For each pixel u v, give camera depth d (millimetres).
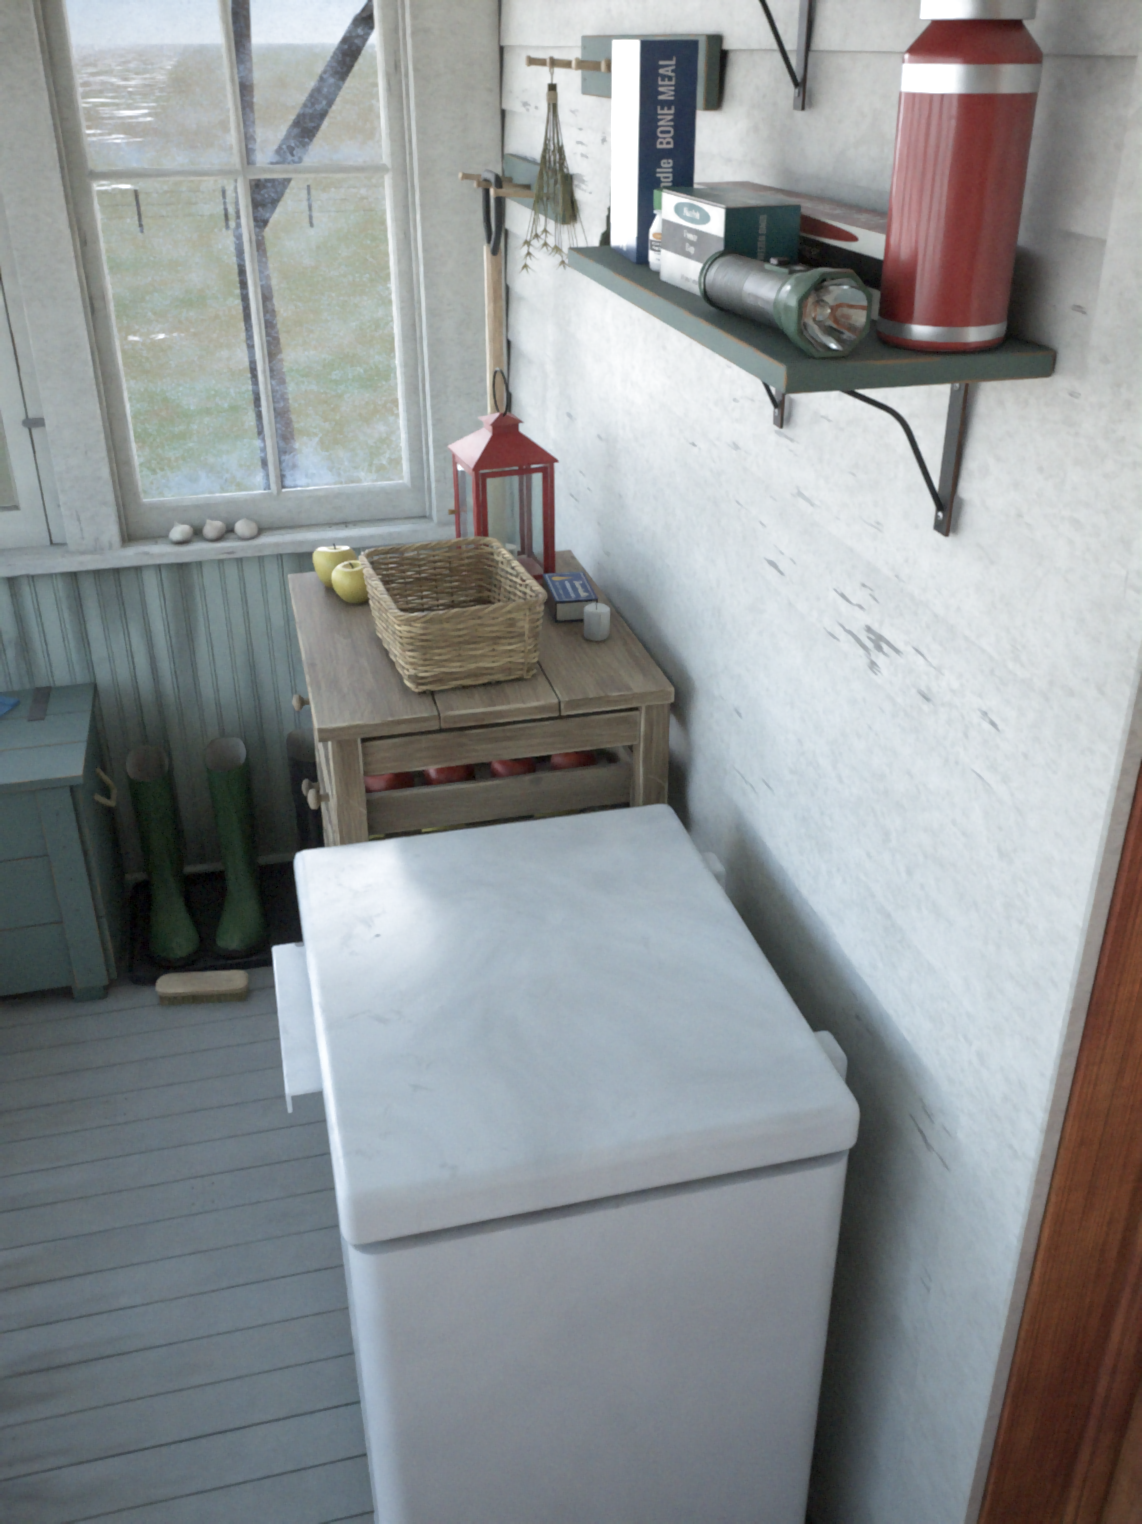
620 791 1921
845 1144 1238
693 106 1242
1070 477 929
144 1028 2627
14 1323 2023
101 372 2639
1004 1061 1112
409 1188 1140
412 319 2739
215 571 2820
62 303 2517
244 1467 1818
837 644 1353
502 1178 1155
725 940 1448
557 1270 1219
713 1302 1292
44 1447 1845
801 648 1457
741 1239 1261
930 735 1201
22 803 2468
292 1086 1276
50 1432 1865
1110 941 983
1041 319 958
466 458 2026
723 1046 1296
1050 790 999
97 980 2657
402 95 2551
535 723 1799
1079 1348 1205
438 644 1742
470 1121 1207
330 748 1732
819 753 1445
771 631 1533
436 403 2771
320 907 1505
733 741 1709
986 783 1100
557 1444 1330
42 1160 2318
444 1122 1206
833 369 902
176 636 2862
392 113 2560
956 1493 1299
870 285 1037
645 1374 1315
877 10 1130
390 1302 1185
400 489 2891
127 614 2815
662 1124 1203
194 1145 2348
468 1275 1194
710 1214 1235
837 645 1373
